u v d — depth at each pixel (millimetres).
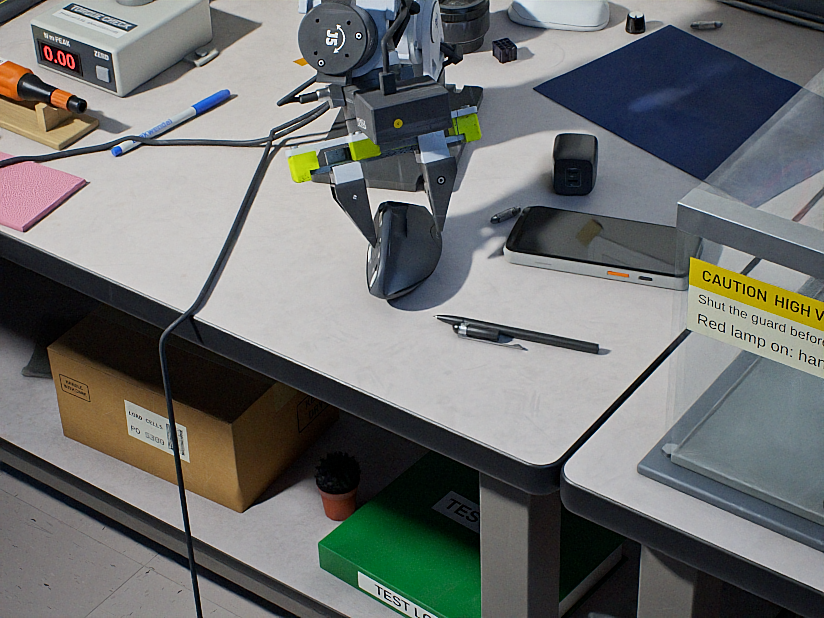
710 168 1718
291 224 1671
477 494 2352
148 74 1874
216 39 1947
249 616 2532
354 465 2353
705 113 1795
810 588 1296
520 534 1539
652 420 1442
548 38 1925
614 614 2239
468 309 1562
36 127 1804
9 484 2761
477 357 1511
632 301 1563
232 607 2547
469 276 1599
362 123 1507
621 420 1443
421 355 1515
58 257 1645
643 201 1681
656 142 1757
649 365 1495
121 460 2488
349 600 2272
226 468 2365
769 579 1314
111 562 2624
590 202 1683
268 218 1680
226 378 2381
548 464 1407
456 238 1645
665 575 1458
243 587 2576
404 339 1533
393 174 1713
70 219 1690
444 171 1572
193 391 2362
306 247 1642
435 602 2206
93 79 1865
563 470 1401
